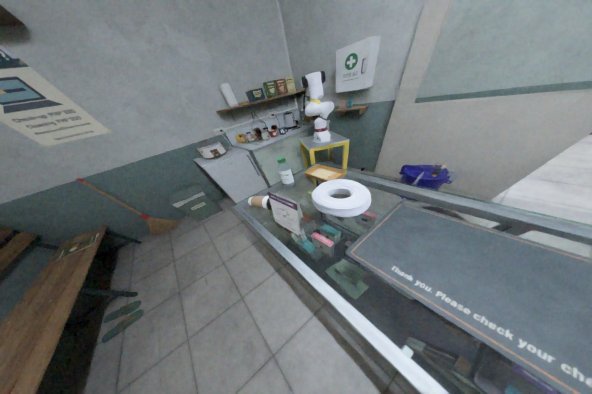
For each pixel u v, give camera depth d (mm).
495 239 289
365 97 1428
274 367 738
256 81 1616
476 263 264
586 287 214
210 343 864
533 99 827
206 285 1157
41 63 901
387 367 669
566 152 1546
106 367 871
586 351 173
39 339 712
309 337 801
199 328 935
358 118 1616
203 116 1516
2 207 1111
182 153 1589
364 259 308
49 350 665
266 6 1334
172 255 1484
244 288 1080
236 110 1661
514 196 1248
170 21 1084
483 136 1051
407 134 1365
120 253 1666
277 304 956
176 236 1711
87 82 1027
